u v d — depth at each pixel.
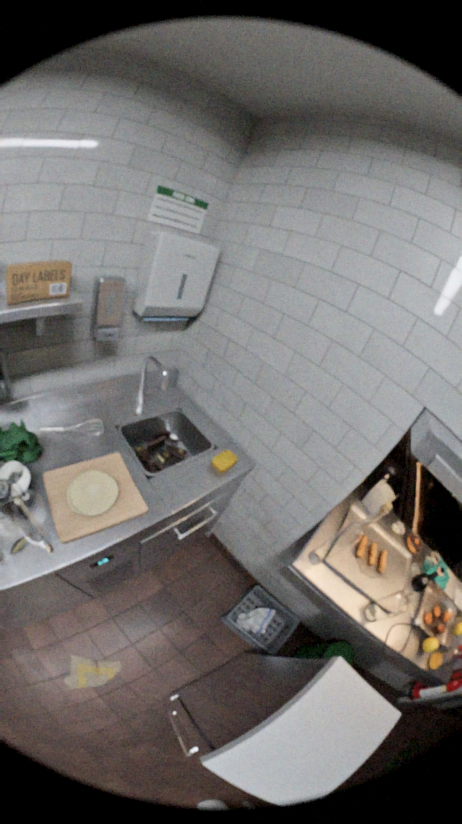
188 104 0.280
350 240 0.493
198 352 1.105
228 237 0.796
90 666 0.547
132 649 0.738
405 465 3.226
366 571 0.575
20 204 0.286
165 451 1.062
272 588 1.141
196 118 0.351
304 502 0.859
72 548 0.475
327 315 0.631
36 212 0.347
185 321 1.091
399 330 0.486
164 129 0.350
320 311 0.644
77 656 0.566
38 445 0.654
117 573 0.785
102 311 0.685
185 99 0.253
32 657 0.407
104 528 0.552
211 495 0.894
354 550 0.643
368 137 0.246
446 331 0.384
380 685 0.531
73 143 0.235
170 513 0.684
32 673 0.316
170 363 1.206
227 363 0.986
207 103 0.296
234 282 0.846
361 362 0.595
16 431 0.606
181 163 0.505
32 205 0.319
